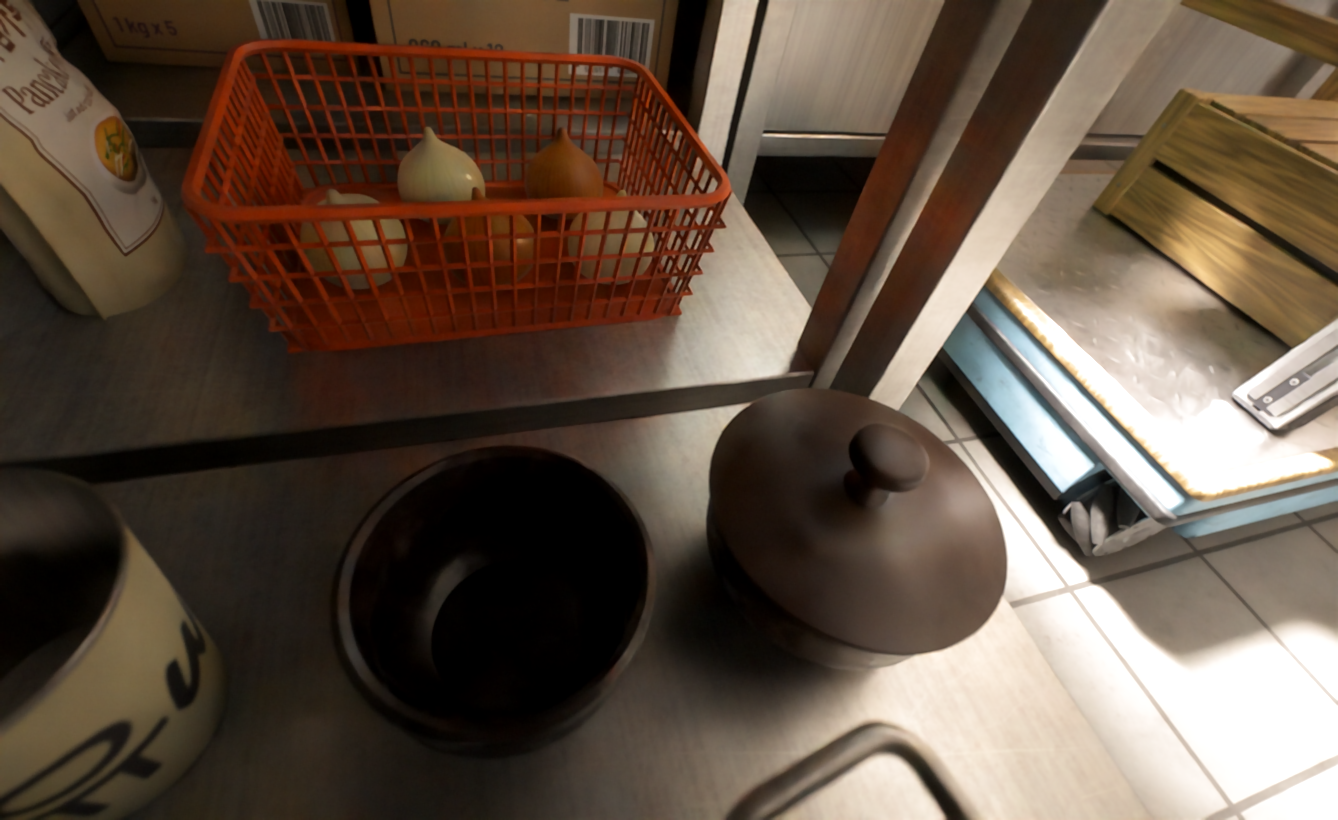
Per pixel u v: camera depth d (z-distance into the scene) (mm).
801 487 290
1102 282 697
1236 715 546
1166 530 684
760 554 270
